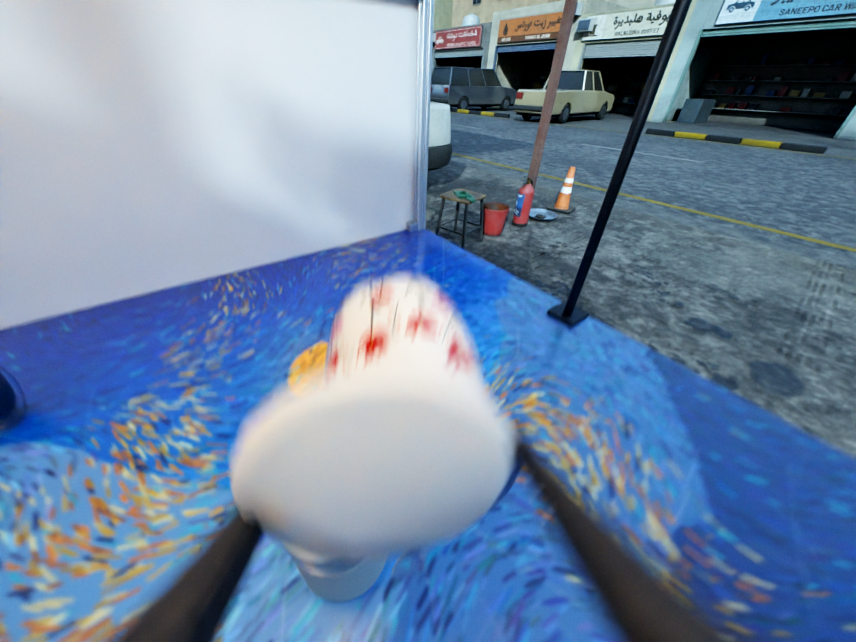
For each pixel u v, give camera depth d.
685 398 0.507
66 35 0.492
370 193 0.923
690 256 2.730
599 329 0.647
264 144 0.713
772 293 2.259
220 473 0.397
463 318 0.669
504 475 0.099
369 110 0.808
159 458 0.411
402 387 0.078
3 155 0.513
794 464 0.420
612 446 0.437
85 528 0.346
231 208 0.737
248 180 0.730
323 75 0.714
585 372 0.549
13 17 0.458
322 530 0.101
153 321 0.640
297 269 0.827
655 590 0.067
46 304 0.632
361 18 0.703
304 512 0.095
